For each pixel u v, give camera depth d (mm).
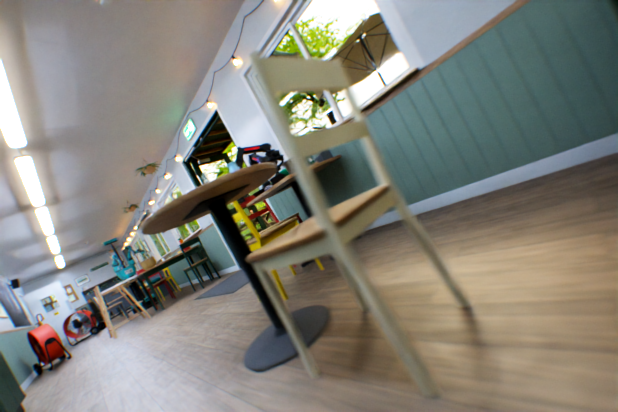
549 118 1506
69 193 4529
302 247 711
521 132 1607
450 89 1757
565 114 1461
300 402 810
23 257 6489
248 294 2529
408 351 610
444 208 1988
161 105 3484
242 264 1253
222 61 3067
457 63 1684
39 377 4410
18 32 1865
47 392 2892
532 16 1409
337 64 826
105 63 2456
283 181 2015
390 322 614
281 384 943
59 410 2014
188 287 6408
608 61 1303
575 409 460
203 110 3661
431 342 775
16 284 7098
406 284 1177
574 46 1354
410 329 876
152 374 1732
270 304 1252
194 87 3471
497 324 717
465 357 669
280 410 821
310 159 2286
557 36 1379
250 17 2590
